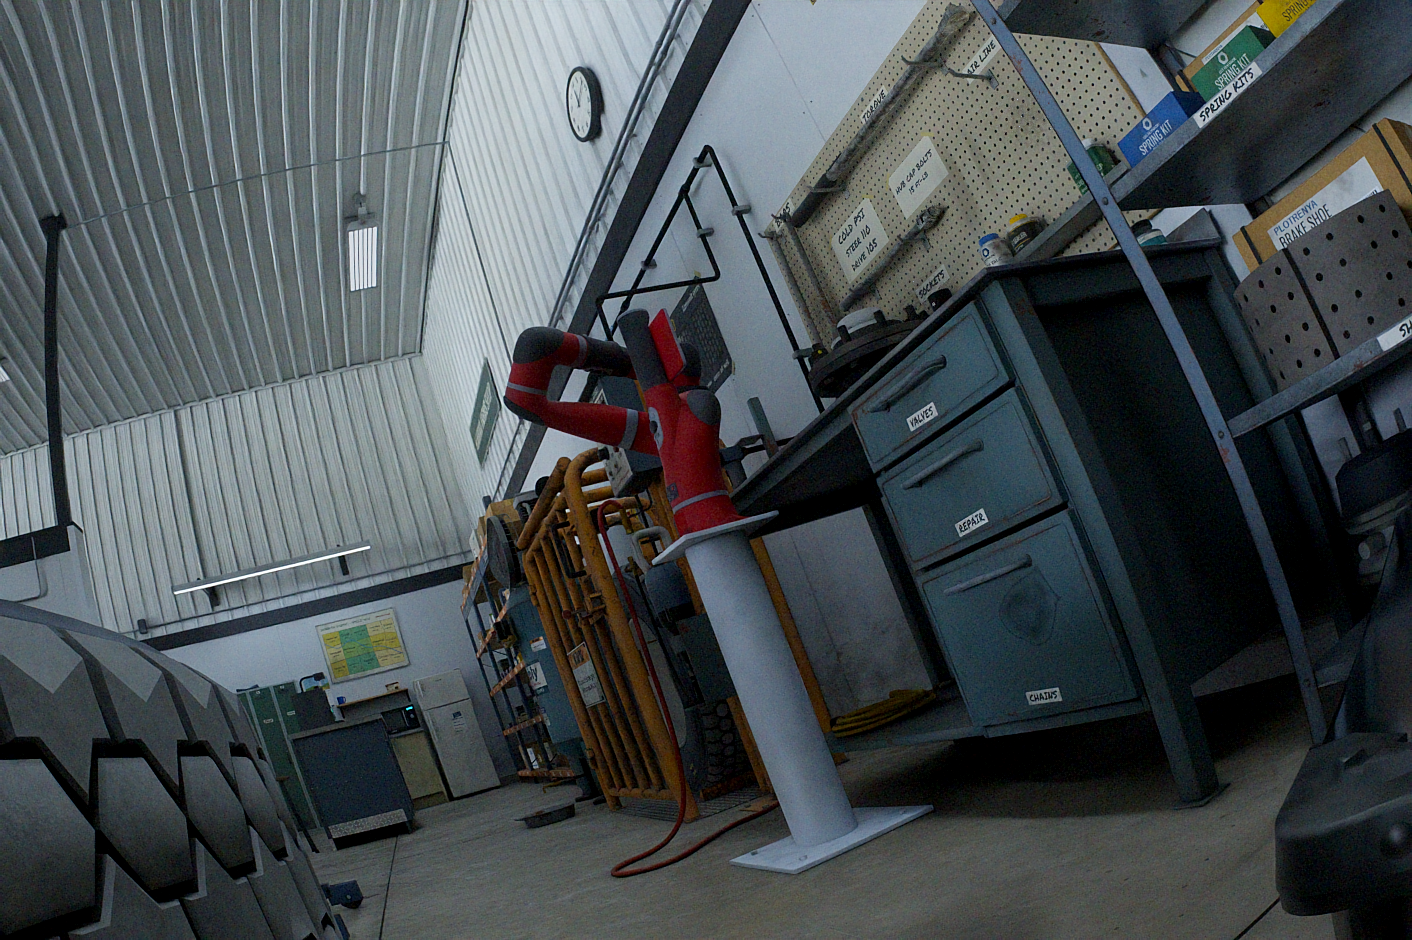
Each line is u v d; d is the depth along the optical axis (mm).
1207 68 1137
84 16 4359
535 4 4974
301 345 10304
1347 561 1467
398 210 8549
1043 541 1388
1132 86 1739
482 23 6084
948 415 1535
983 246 2155
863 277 2777
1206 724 1627
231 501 10222
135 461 9915
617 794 3948
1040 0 1356
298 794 8873
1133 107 1728
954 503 1573
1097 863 1142
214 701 354
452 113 7365
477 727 9710
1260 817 978
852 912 1380
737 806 3085
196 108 5936
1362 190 1108
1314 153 1342
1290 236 1270
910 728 2045
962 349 1464
